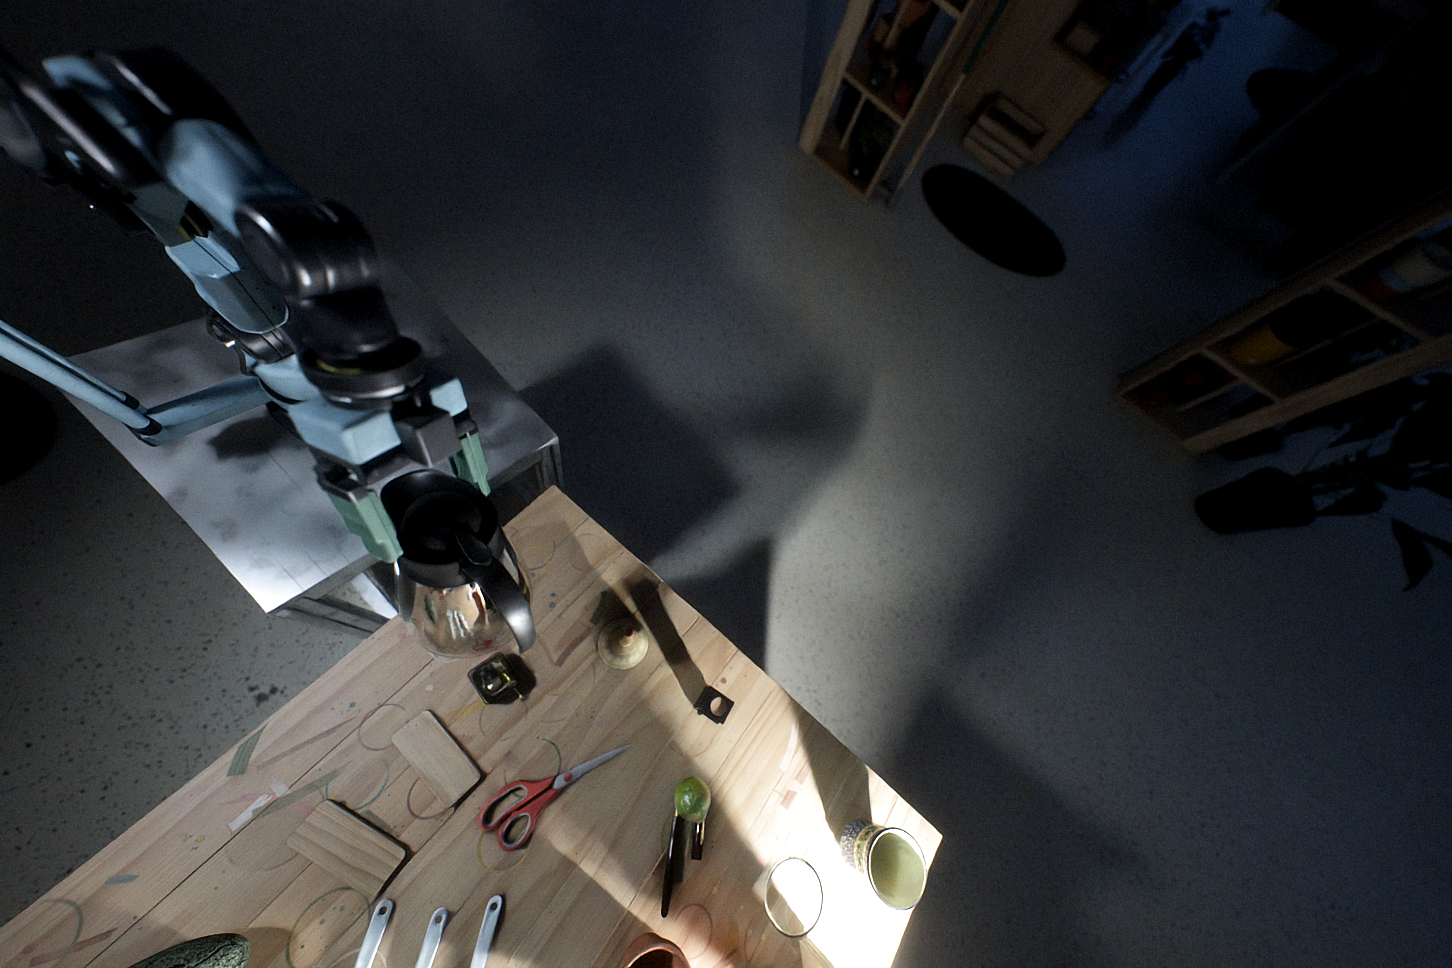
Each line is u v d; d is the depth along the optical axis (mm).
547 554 873
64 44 1854
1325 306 2047
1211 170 3471
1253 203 3431
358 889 670
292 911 660
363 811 703
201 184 299
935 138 2952
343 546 824
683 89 2580
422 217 1954
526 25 2452
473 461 460
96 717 1268
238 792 685
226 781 686
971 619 1902
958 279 2583
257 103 1953
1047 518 2163
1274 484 2189
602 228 2150
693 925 743
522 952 691
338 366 342
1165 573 2199
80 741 1250
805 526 1876
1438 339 1870
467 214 2009
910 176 2783
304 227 296
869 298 2389
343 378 334
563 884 723
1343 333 2087
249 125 1914
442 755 734
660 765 800
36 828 1195
